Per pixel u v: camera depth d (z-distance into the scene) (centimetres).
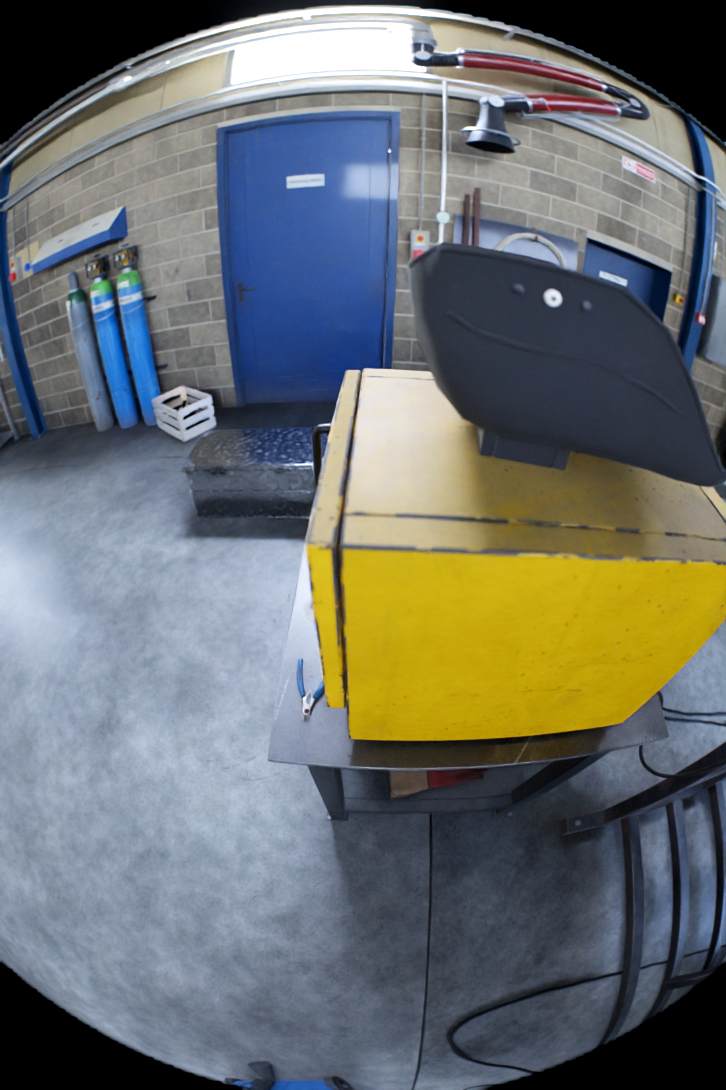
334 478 34.3
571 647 36.7
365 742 56.5
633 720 56.0
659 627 34.5
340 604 34.5
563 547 28.5
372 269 247.9
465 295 23.0
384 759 54.6
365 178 194.2
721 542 29.6
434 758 54.6
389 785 107.9
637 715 56.5
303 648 68.2
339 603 33.6
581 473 36.1
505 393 27.5
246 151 172.2
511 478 34.7
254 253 237.1
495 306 23.0
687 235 166.6
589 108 91.6
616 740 53.8
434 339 26.1
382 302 266.8
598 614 32.9
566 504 32.4
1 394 287.0
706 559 27.8
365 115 150.8
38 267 188.4
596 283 19.6
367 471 34.8
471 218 207.9
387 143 171.3
